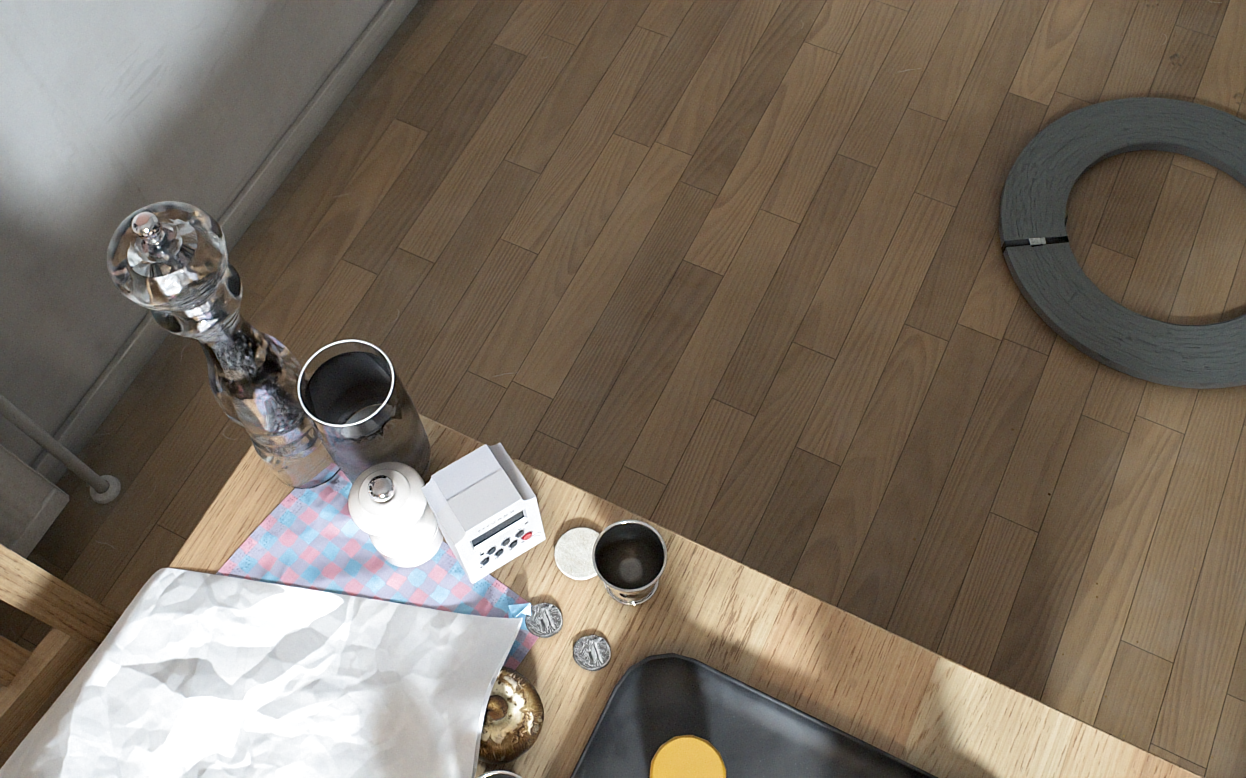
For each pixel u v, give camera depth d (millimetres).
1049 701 1479
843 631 788
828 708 766
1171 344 1676
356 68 1948
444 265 1801
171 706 779
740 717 759
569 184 1861
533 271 1791
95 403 1666
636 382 1700
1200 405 1653
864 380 1689
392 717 770
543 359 1722
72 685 803
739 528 1595
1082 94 1906
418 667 783
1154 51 1941
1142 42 1950
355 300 1778
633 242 1808
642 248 1802
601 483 1631
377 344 1743
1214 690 1478
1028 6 1994
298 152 1889
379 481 739
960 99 1910
